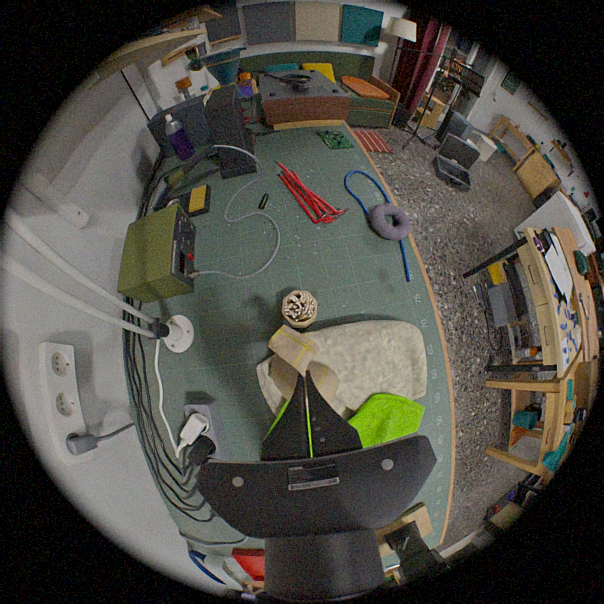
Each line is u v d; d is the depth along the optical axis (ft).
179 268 1.013
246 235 1.284
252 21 2.168
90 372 0.760
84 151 0.624
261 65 4.181
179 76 1.680
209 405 0.917
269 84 1.453
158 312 1.158
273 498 0.201
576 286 1.588
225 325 1.137
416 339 0.939
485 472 2.790
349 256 1.238
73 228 0.708
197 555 0.520
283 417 0.388
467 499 2.570
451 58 1.673
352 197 1.362
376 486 0.196
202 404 0.904
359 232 1.283
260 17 2.045
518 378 2.861
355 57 4.004
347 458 0.255
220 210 1.347
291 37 3.211
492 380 3.383
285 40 3.272
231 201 1.358
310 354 0.535
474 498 2.524
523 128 4.080
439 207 4.898
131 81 0.752
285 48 3.719
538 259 1.894
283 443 0.320
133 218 1.413
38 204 0.364
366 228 1.291
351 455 0.260
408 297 1.169
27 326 0.341
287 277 1.206
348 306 1.159
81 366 0.697
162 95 1.435
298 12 1.984
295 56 3.968
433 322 1.126
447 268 4.385
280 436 0.337
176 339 1.054
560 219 2.392
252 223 1.308
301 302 1.075
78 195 0.699
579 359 1.244
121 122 0.917
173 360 1.080
